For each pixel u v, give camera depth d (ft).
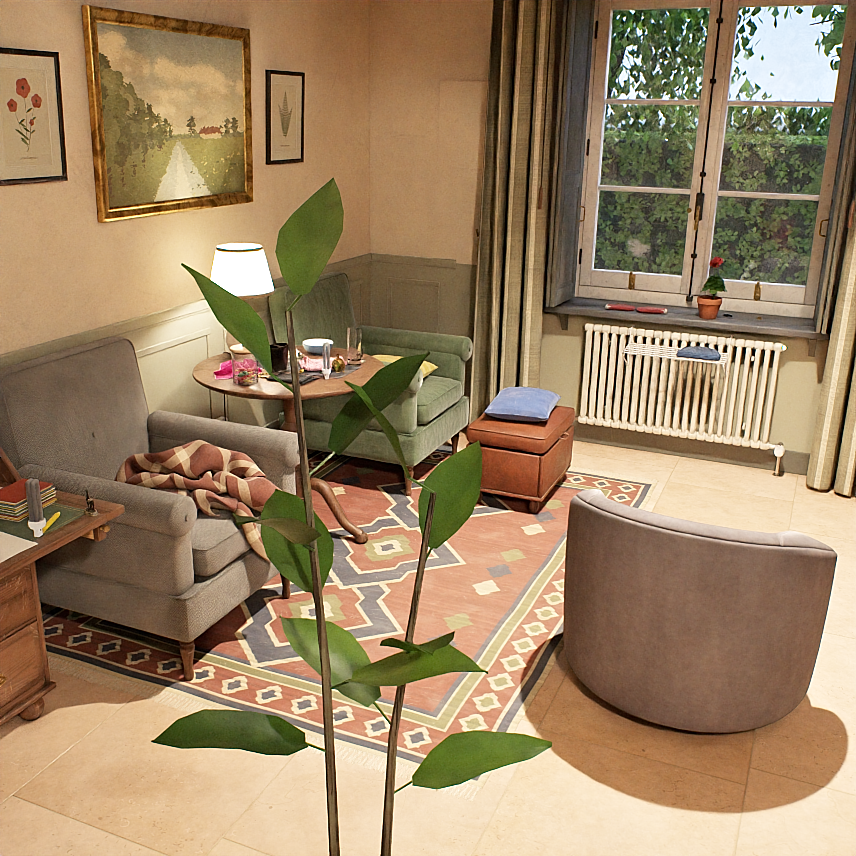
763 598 8.476
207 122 13.012
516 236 16.114
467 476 5.264
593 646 9.363
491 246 16.815
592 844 7.904
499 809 8.282
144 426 11.690
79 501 8.319
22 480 8.284
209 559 9.751
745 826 8.134
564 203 15.949
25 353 10.660
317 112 15.767
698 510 14.628
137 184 11.932
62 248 11.012
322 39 15.581
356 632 11.009
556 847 7.864
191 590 9.660
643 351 16.693
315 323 15.386
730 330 15.611
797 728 9.451
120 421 11.312
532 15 14.944
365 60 17.020
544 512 14.410
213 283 4.631
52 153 10.600
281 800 8.343
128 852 7.732
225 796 8.379
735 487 15.560
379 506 14.519
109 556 9.728
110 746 9.006
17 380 10.007
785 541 8.462
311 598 11.756
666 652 8.782
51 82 10.401
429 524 4.972
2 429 9.976
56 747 8.978
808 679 9.307
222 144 13.404
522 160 15.696
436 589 12.031
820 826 8.150
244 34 13.404
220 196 13.530
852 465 14.977
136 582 9.680
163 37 11.921
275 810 8.223
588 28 15.624
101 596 9.952
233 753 8.939
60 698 9.720
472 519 14.115
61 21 10.514
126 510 9.320
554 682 10.143
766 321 15.743
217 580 9.951
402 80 17.037
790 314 16.160
